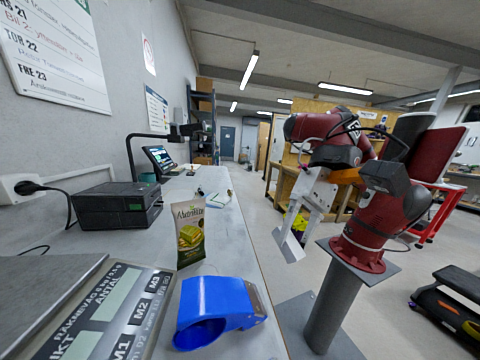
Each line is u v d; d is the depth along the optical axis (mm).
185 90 1984
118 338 176
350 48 2315
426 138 408
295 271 1309
